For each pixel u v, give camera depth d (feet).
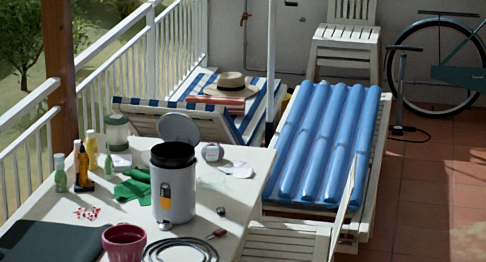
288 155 15.641
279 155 15.356
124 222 10.850
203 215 11.073
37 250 10.190
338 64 19.970
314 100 17.883
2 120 11.721
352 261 14.824
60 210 11.131
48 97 13.488
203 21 21.914
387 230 15.822
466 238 15.613
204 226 10.815
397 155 18.829
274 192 14.298
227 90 18.408
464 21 20.896
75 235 10.513
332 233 12.467
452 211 16.540
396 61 21.538
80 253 10.110
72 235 10.512
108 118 12.690
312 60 20.007
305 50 21.864
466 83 20.253
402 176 17.884
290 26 21.718
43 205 11.246
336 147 15.842
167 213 10.709
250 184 11.900
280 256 12.037
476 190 17.369
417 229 15.879
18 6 20.706
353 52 19.826
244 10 21.604
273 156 12.759
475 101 21.529
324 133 16.279
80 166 11.561
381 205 16.703
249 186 11.844
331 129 16.517
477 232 15.817
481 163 18.539
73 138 13.775
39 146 12.923
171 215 10.713
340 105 17.746
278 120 18.877
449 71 20.257
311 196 14.042
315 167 14.909
